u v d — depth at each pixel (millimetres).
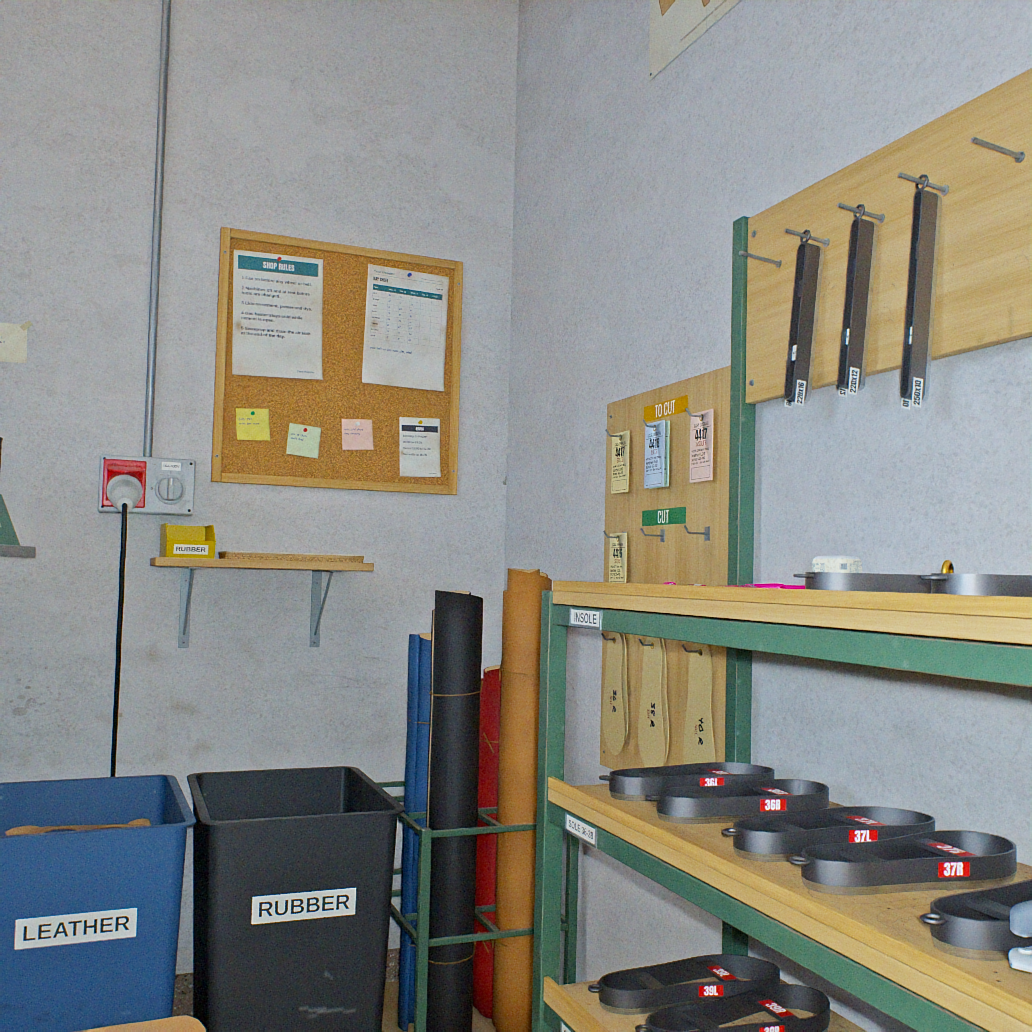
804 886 1022
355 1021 1967
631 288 2080
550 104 2510
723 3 1796
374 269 2553
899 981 824
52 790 2183
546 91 2537
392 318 2566
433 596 2594
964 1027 763
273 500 2451
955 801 1248
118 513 2319
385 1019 2269
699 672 1744
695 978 1497
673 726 1834
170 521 2361
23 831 2137
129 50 2363
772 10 1667
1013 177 1154
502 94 2714
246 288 2433
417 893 2225
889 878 1003
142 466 2260
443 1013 2054
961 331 1215
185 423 2381
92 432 2304
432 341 2604
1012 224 1152
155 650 2339
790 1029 1289
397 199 2594
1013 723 1174
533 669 2142
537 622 2148
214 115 2430
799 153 1586
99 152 2330
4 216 2252
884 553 1378
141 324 2352
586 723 2189
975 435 1243
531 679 2140
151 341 2339
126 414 2333
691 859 1114
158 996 1836
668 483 1863
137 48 2369
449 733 2082
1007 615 741
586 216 2292
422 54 2633
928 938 880
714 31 1828
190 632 2369
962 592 846
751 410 1626
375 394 2544
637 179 2075
